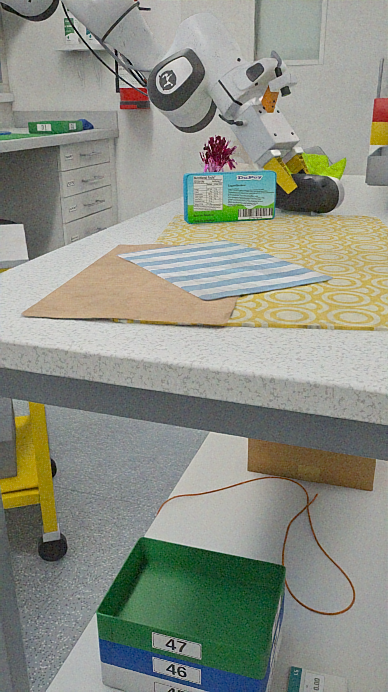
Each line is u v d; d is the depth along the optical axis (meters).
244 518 1.266
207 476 1.407
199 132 3.082
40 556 1.492
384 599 1.060
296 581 1.100
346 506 1.301
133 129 3.241
